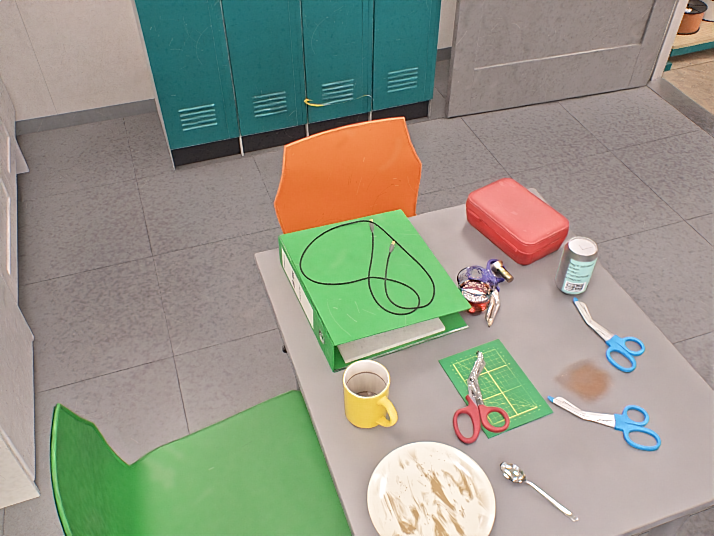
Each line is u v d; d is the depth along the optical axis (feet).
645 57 10.835
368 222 4.835
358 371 3.893
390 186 6.218
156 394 6.963
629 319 4.482
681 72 11.581
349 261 4.525
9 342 6.385
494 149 10.022
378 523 3.443
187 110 9.048
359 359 4.233
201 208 9.057
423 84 10.074
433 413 3.966
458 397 4.045
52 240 8.605
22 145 10.058
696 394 4.069
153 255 8.415
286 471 4.731
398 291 4.349
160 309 7.784
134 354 7.327
